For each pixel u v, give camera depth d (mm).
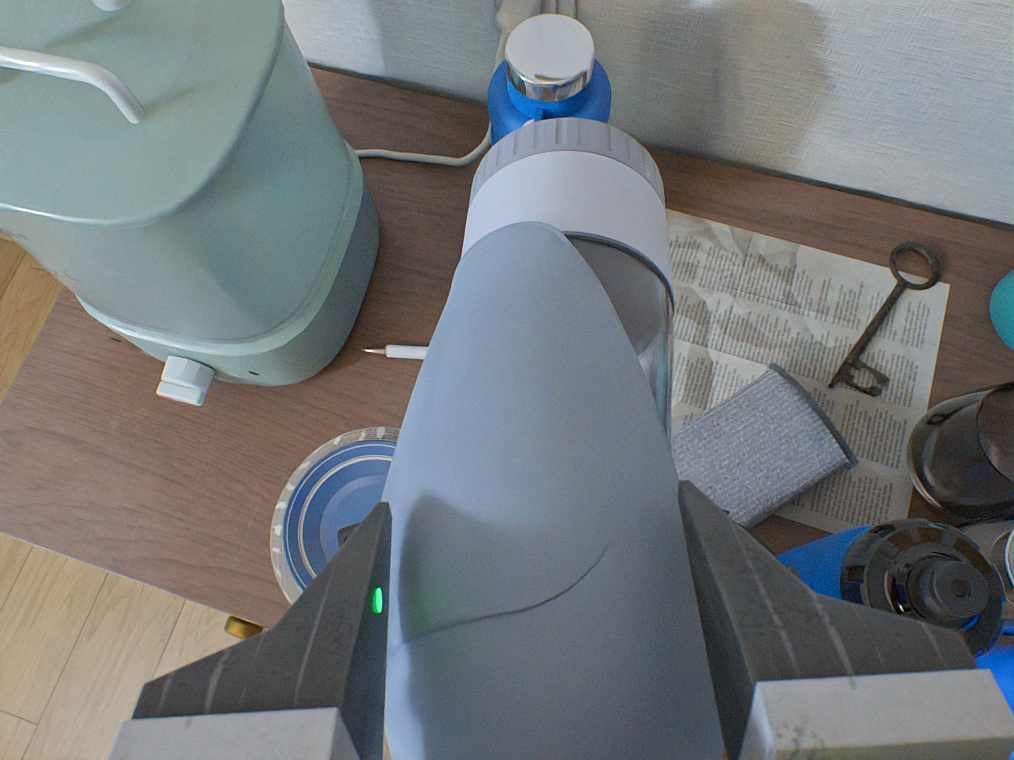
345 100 676
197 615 1320
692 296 598
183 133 372
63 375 605
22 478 580
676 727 165
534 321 220
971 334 577
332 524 546
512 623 167
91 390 600
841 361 575
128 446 583
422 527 187
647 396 214
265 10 398
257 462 574
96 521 566
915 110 537
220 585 546
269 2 400
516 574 170
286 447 577
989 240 601
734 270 603
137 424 589
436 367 226
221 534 558
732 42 532
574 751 157
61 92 377
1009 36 463
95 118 372
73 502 572
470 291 244
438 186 643
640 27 545
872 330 574
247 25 393
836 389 568
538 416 195
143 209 363
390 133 662
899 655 133
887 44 495
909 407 561
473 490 185
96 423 591
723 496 514
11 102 378
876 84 527
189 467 575
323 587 162
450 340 230
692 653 174
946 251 599
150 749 129
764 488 515
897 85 522
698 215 621
